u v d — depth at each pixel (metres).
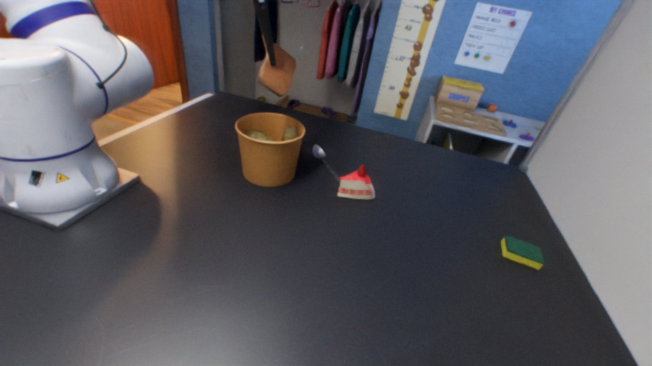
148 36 2.796
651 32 0.692
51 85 0.496
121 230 0.586
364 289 0.557
